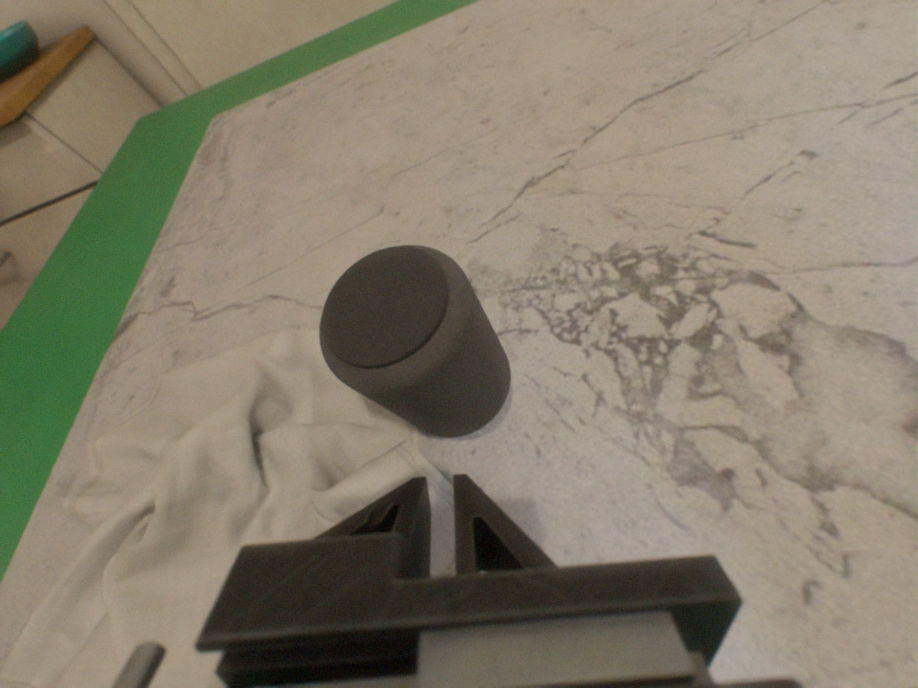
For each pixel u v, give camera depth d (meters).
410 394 0.132
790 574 0.149
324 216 0.363
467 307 0.131
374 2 0.728
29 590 0.253
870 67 0.257
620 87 0.326
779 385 0.181
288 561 0.071
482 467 0.204
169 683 0.181
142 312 0.376
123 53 0.779
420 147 0.372
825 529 0.152
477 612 0.062
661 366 0.202
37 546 0.269
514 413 0.213
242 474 0.213
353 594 0.065
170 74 0.803
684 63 0.316
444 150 0.358
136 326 0.367
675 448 0.182
